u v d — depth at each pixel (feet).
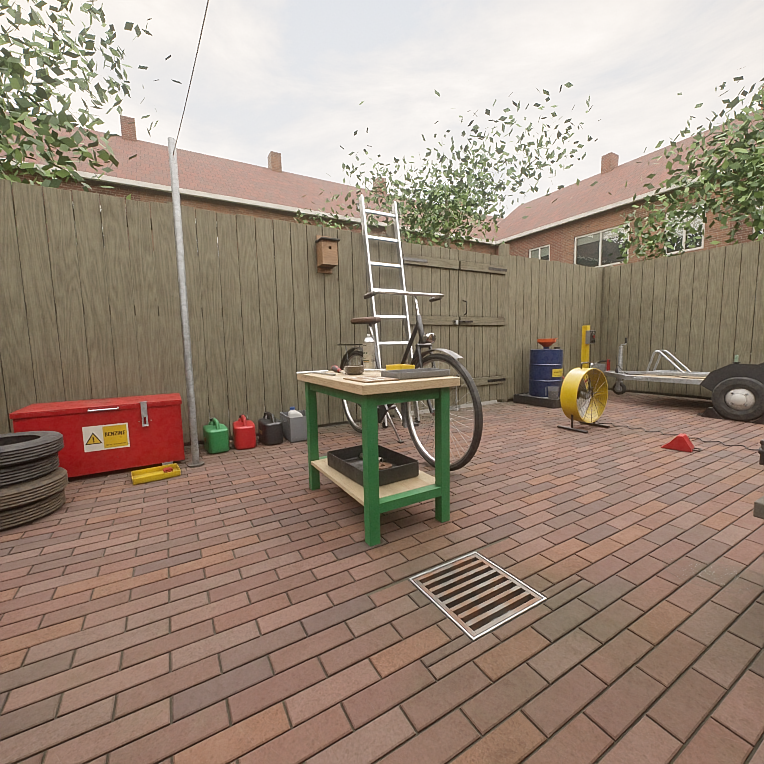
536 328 15.883
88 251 8.146
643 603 3.526
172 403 7.789
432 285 12.799
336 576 4.034
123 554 4.552
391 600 3.653
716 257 14.337
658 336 16.206
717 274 14.347
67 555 4.557
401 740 2.357
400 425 11.357
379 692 2.682
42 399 7.954
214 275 9.440
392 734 2.393
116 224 8.352
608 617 3.357
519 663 2.905
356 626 3.312
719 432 9.733
